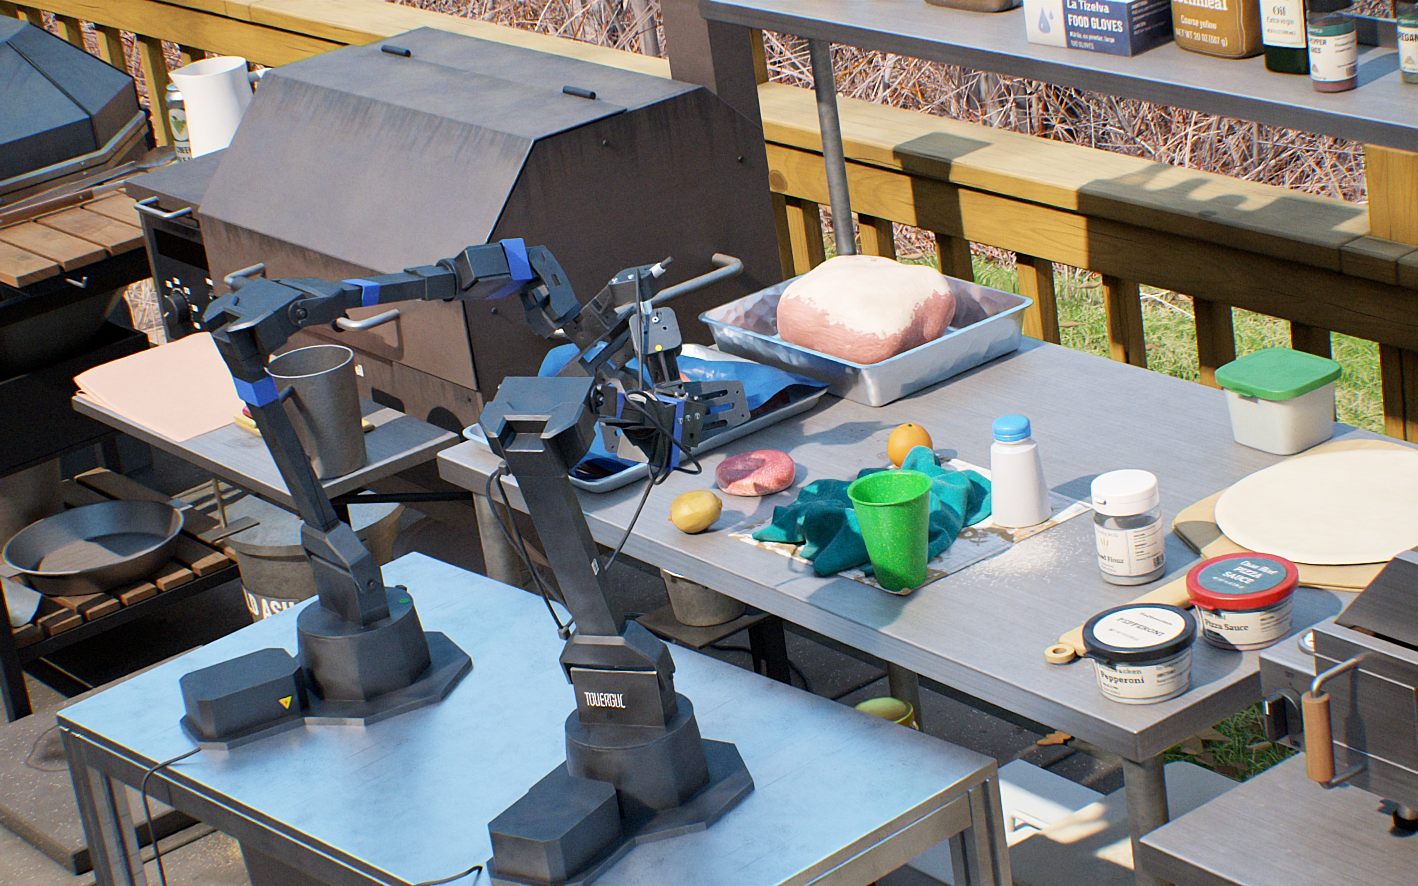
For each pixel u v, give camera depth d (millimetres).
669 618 4283
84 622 5445
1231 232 4210
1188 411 3629
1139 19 3407
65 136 5262
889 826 3035
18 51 5306
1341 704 2796
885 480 3307
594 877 3002
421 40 4615
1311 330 4235
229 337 3263
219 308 3300
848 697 5121
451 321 4062
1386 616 2745
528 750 3270
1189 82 3299
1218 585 3062
